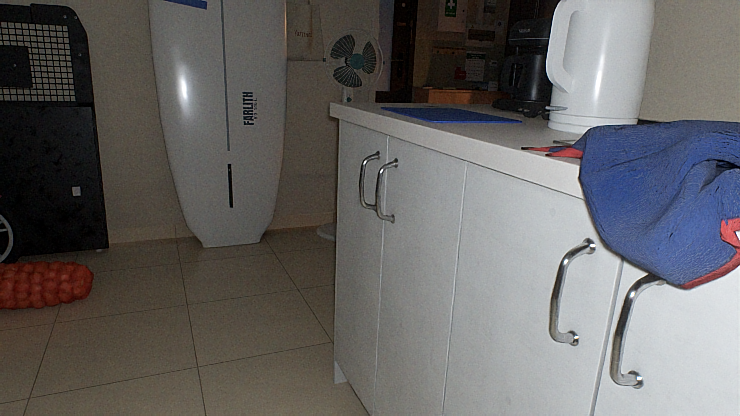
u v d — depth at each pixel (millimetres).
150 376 1629
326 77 2979
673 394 528
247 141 2684
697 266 427
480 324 844
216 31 2509
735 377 469
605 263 597
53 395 1518
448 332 942
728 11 1111
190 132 2562
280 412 1489
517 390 767
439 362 982
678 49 1221
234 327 1949
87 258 2538
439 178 931
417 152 1001
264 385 1610
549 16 4939
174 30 2436
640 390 565
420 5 4939
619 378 548
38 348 1754
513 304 760
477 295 846
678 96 1230
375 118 1127
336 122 3081
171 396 1538
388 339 1200
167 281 2320
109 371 1645
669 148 483
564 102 926
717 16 1133
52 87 2450
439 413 997
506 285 772
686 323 509
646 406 560
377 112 1158
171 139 2544
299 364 1730
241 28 2553
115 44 2506
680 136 525
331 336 1916
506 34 5420
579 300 639
